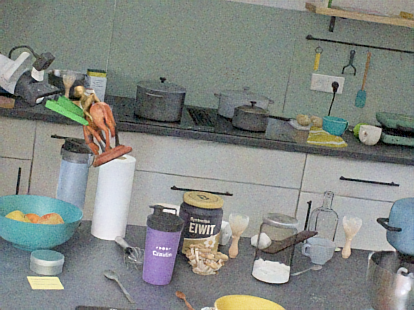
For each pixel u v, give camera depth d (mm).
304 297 2663
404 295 2363
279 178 4596
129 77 4991
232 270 2779
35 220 2758
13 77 2459
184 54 4998
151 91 4538
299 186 4618
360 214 4692
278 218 2717
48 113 4384
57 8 4861
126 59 4967
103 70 4693
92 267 2636
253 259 2896
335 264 2967
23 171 4433
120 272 2632
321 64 5102
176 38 4973
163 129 4447
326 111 5168
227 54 5026
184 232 2802
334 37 5075
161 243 2547
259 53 5046
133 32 4938
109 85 4988
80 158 2842
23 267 2561
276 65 5073
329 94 5147
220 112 4894
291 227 2688
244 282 2703
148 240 2565
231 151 4534
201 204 2775
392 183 4631
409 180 4681
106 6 4889
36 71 2487
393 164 4651
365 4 5061
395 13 5093
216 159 4534
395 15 5051
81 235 2867
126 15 4912
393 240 2403
